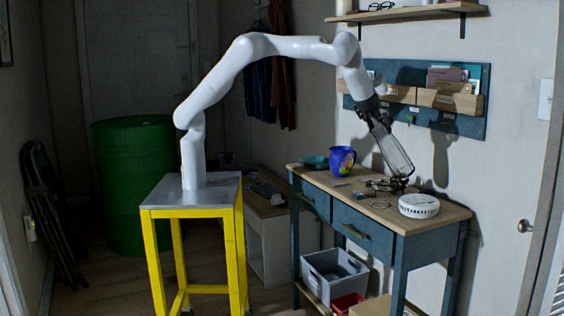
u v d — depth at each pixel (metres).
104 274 2.421
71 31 3.170
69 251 2.172
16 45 2.105
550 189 0.743
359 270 1.920
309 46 1.146
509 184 1.177
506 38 1.115
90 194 3.556
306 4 2.188
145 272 2.463
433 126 1.435
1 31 1.727
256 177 2.703
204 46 3.703
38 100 2.740
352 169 1.811
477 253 1.322
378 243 1.308
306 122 2.374
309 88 2.287
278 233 2.228
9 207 1.655
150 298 2.186
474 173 1.301
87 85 3.320
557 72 0.696
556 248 0.742
